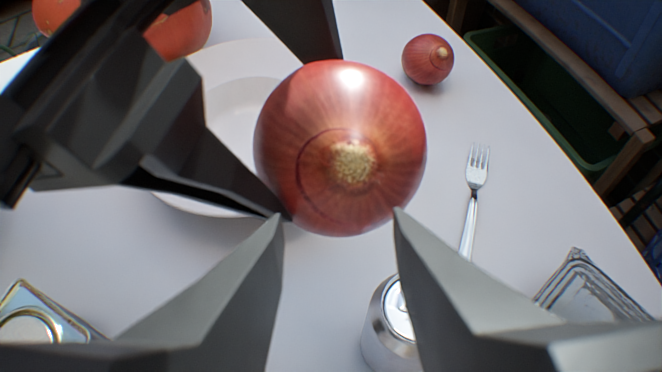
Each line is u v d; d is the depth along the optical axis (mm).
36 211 449
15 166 72
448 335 71
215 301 74
